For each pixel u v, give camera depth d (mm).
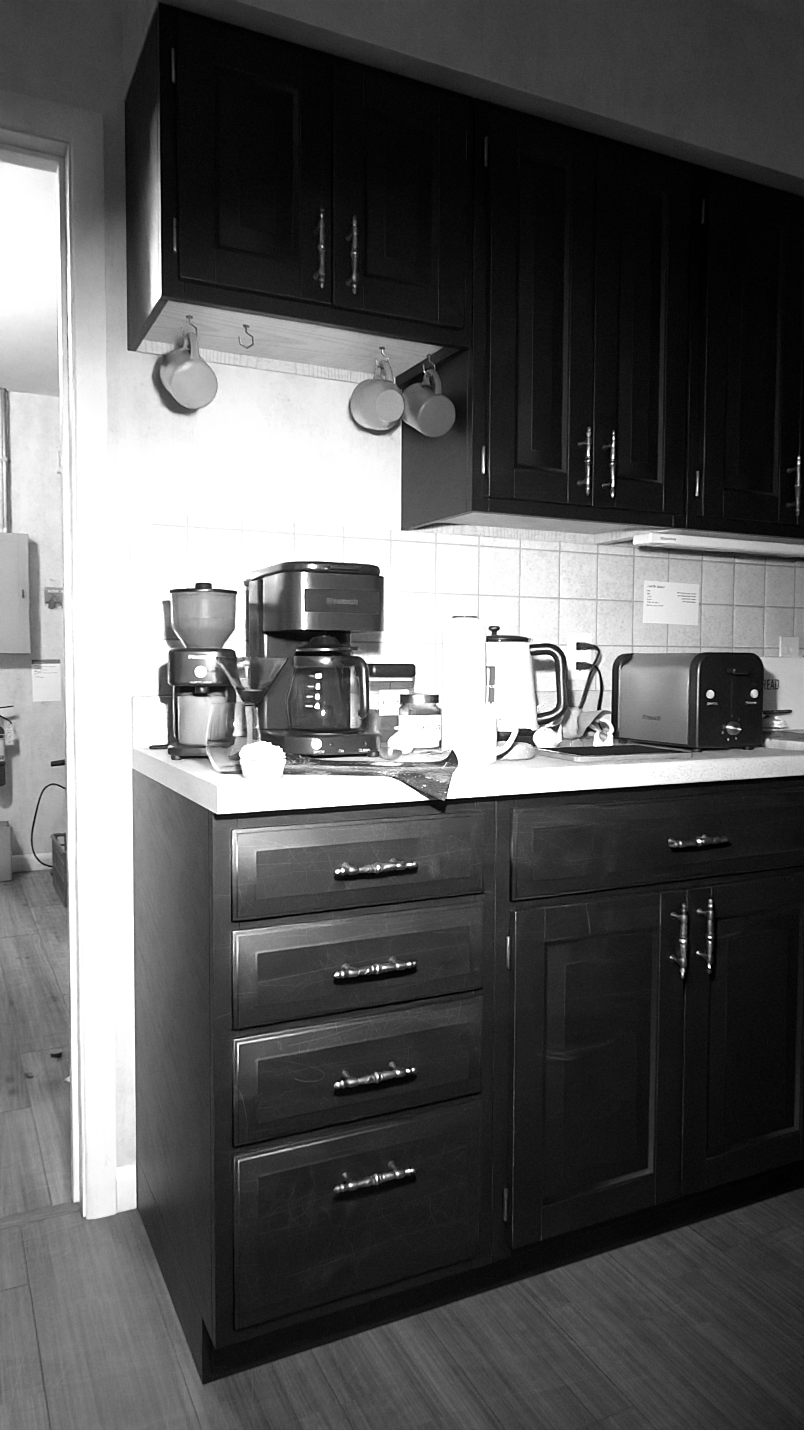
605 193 1877
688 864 1669
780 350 2102
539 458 1847
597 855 1580
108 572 1803
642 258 1926
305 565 1604
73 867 1866
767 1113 1785
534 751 1657
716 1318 1576
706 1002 1702
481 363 1798
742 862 1728
